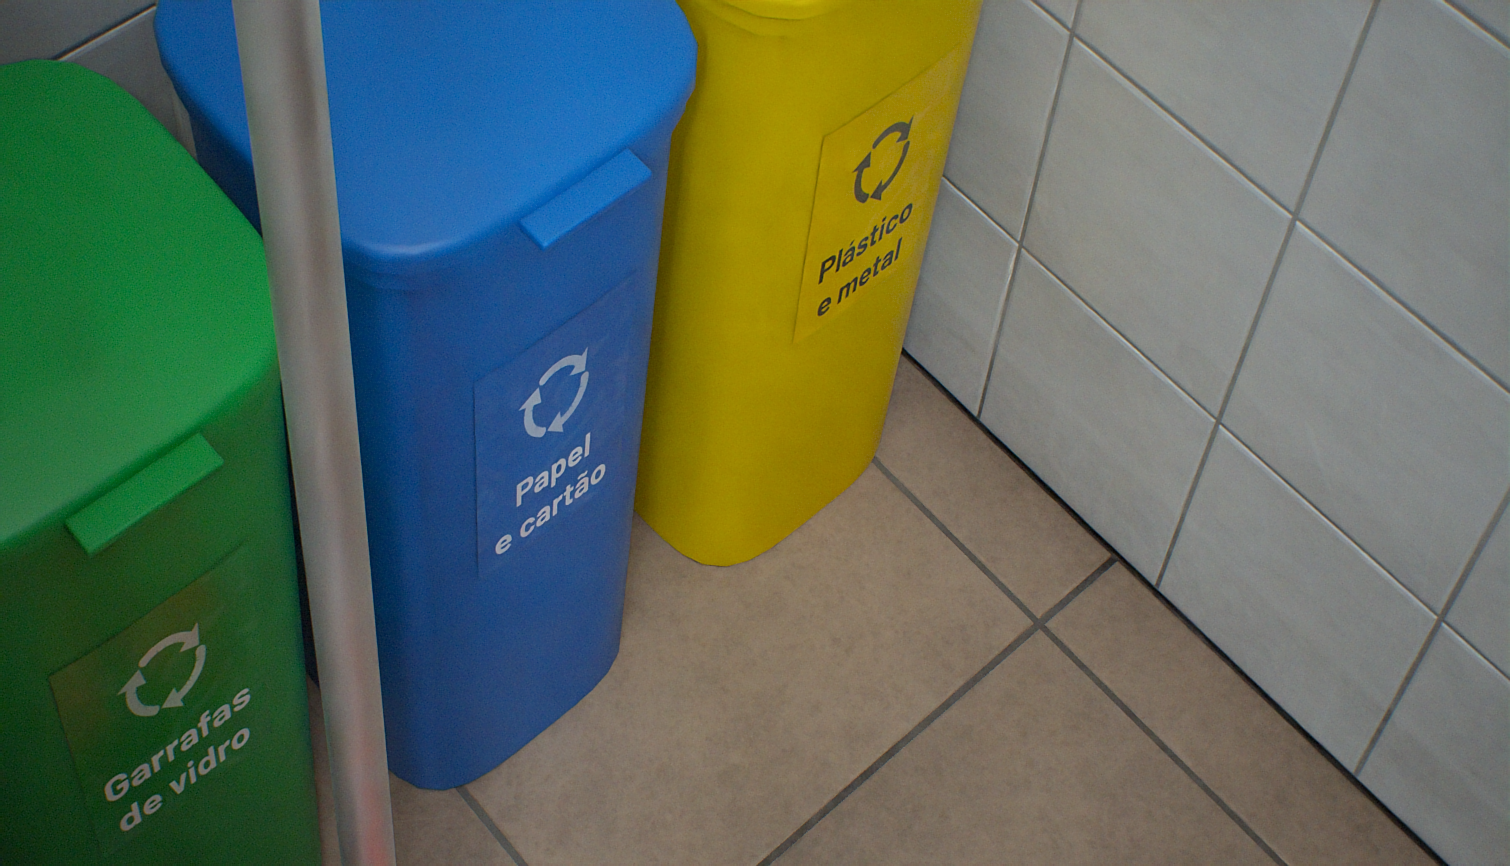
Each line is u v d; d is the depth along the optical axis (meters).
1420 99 1.016
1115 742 1.296
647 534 1.360
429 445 1.011
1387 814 1.281
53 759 0.943
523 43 0.950
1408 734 1.234
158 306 0.865
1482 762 1.197
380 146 0.917
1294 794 1.283
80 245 0.878
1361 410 1.141
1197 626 1.339
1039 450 1.380
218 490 0.901
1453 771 1.219
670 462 1.294
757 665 1.313
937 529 1.372
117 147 0.914
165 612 0.926
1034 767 1.285
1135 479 1.317
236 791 1.067
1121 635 1.336
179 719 0.987
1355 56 1.036
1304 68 1.061
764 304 1.162
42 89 0.932
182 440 0.850
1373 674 1.232
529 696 1.237
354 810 0.869
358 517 0.736
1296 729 1.308
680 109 0.963
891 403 1.423
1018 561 1.361
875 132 1.110
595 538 1.173
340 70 0.937
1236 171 1.131
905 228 1.206
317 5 0.579
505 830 1.248
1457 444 1.100
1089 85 1.185
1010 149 1.262
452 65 0.940
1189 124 1.140
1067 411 1.337
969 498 1.385
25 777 0.946
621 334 1.056
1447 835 1.249
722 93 1.055
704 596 1.337
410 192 0.910
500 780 1.264
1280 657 1.290
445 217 0.908
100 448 0.838
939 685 1.311
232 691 1.005
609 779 1.268
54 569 0.856
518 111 0.933
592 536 1.169
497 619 1.151
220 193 0.913
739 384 1.212
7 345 0.850
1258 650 1.303
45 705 0.913
